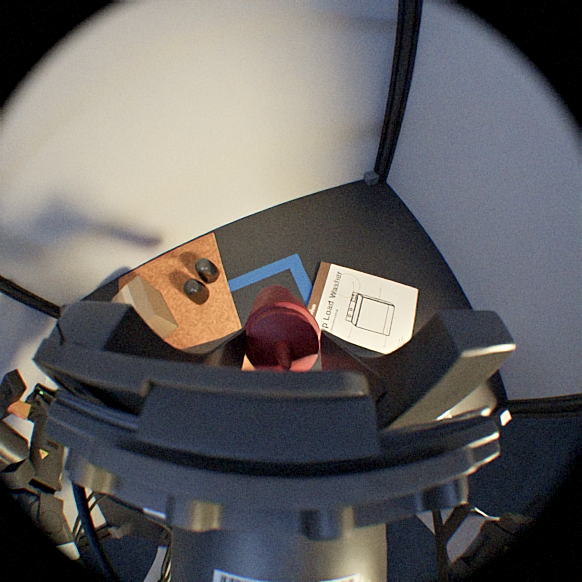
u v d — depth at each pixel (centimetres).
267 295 20.8
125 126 32.2
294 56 31.4
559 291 23.7
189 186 54.4
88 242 52.2
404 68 33.3
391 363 5.5
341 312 58.4
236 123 43.5
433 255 62.1
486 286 46.9
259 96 38.8
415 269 61.1
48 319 60.5
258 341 14.5
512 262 35.8
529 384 34.5
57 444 16.7
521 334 37.0
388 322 56.1
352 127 53.5
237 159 52.9
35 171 25.9
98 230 51.0
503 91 17.4
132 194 47.9
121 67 20.5
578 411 15.1
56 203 36.2
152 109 32.0
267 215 72.5
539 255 27.4
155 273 68.9
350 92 42.6
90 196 41.2
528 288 32.6
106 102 25.1
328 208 71.3
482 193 37.5
